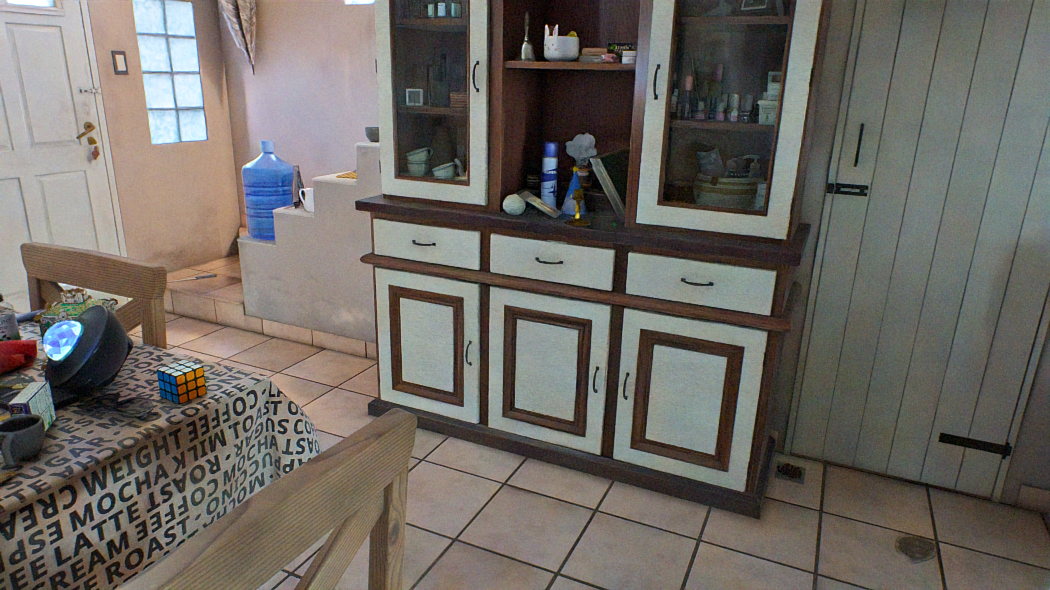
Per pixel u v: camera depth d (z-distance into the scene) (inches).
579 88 101.01
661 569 78.50
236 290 151.53
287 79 161.58
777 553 81.68
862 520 88.28
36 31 129.23
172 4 153.99
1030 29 77.77
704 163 86.23
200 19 160.59
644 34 80.12
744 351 83.31
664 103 80.49
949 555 82.16
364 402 115.88
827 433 99.91
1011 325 86.45
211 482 49.31
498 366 99.12
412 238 99.35
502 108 90.42
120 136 147.29
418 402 107.36
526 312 94.49
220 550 25.72
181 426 46.56
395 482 36.14
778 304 80.88
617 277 88.51
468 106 91.15
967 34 80.31
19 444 40.45
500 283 94.67
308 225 131.34
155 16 150.75
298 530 29.71
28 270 67.74
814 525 87.02
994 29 79.13
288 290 138.22
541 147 106.00
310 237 131.95
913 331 91.39
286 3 155.89
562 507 89.24
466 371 101.78
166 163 158.29
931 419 93.43
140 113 150.63
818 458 101.49
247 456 53.31
